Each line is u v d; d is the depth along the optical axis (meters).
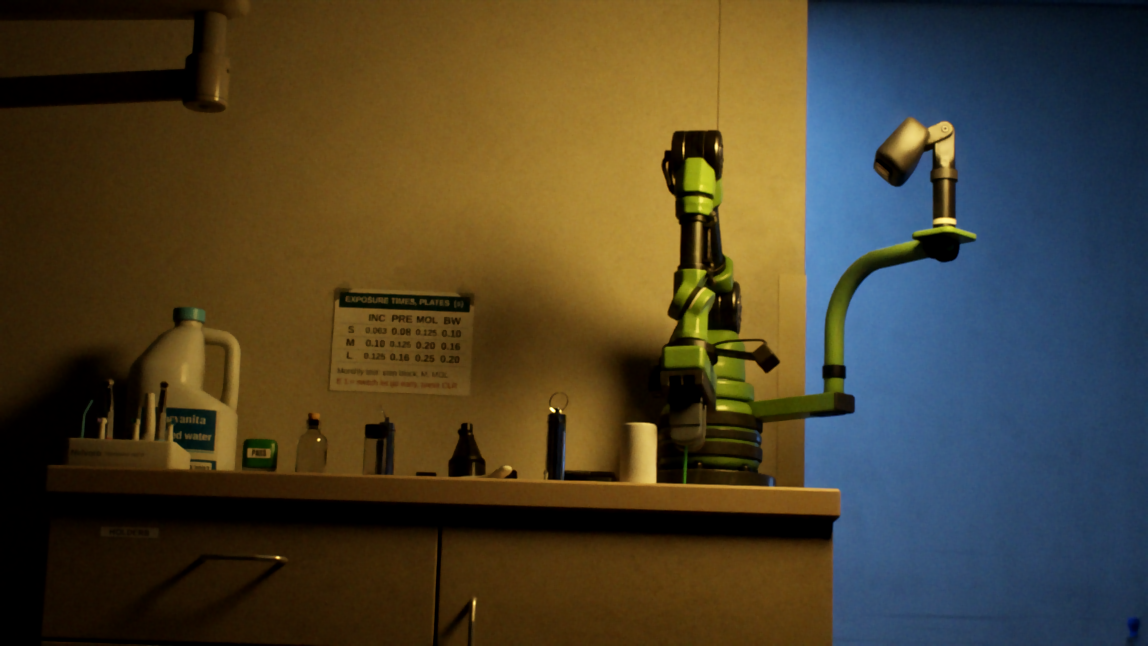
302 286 2.933
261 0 3.018
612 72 2.986
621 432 2.468
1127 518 4.979
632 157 2.961
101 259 2.947
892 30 5.229
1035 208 5.132
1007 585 4.954
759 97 2.974
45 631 2.414
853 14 5.240
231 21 3.012
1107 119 5.173
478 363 2.907
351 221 2.950
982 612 4.942
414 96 2.985
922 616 4.943
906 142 2.496
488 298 2.925
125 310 2.932
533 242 2.939
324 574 2.421
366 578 2.419
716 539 2.420
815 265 5.115
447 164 2.964
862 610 4.949
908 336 5.076
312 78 2.993
